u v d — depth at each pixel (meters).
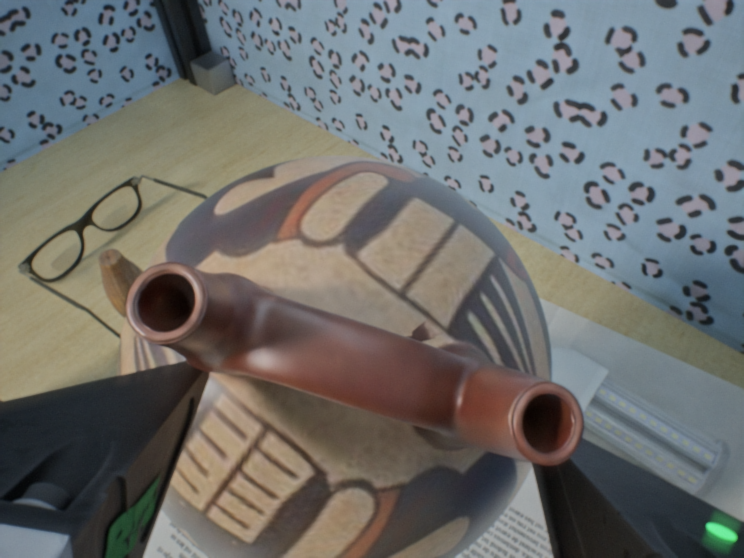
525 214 0.484
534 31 0.369
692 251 0.387
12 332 0.461
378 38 0.477
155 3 0.641
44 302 0.481
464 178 0.511
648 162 0.369
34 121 0.610
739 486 0.347
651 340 0.422
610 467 0.105
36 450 0.071
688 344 0.418
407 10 0.435
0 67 0.557
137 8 0.633
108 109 0.670
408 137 0.531
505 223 0.510
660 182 0.372
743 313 0.388
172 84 0.713
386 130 0.549
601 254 0.450
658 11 0.307
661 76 0.328
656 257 0.413
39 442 0.073
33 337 0.456
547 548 0.331
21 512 0.058
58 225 0.546
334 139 0.613
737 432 0.370
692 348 0.416
